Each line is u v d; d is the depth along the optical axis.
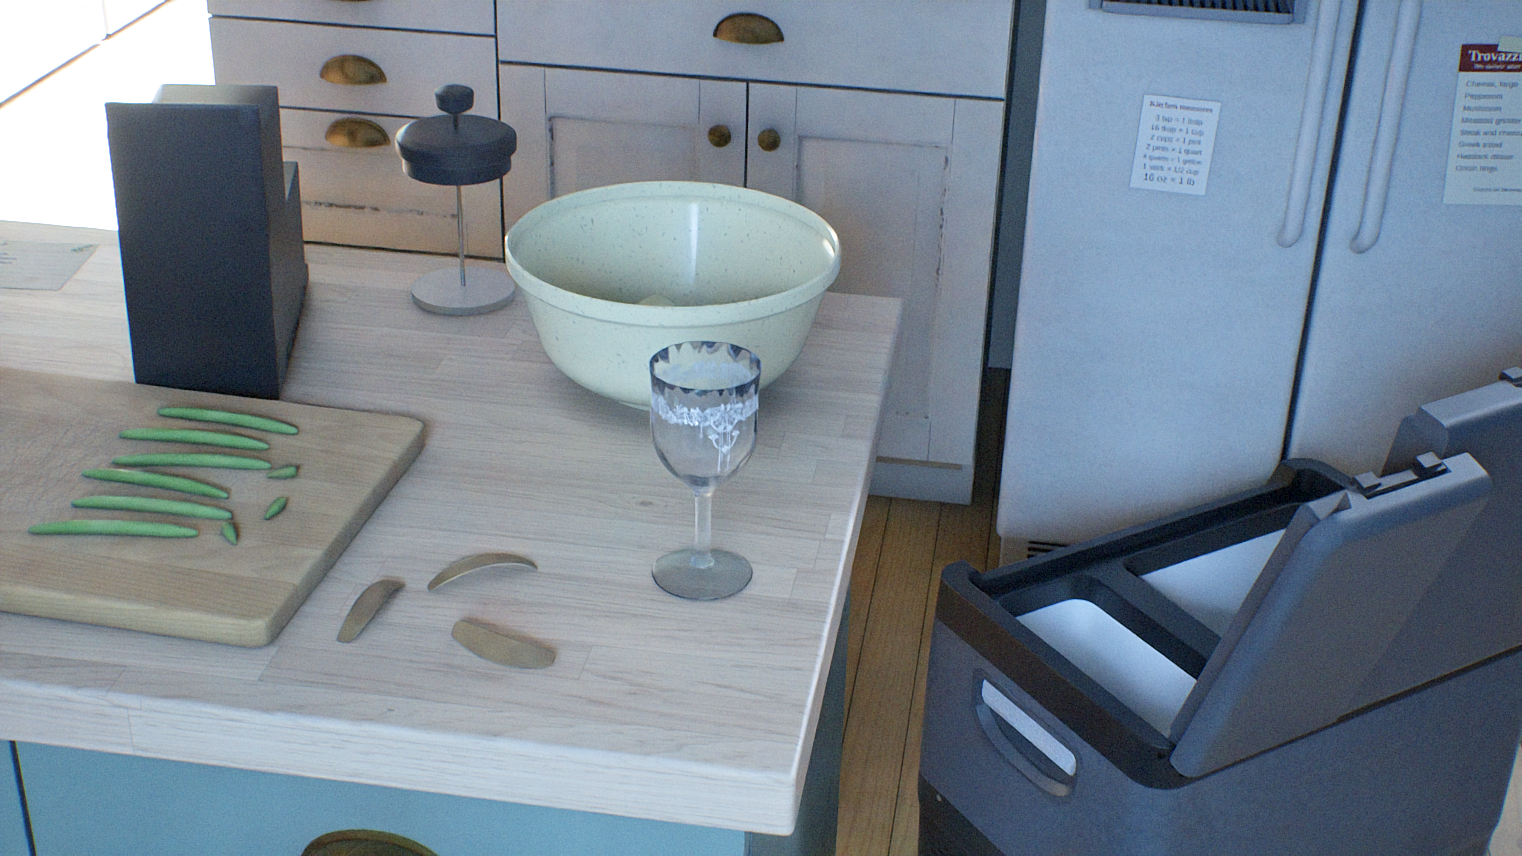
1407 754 2.132
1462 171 2.549
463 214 3.028
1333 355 2.695
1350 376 2.705
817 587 1.274
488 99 2.932
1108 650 2.262
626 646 1.207
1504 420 1.824
